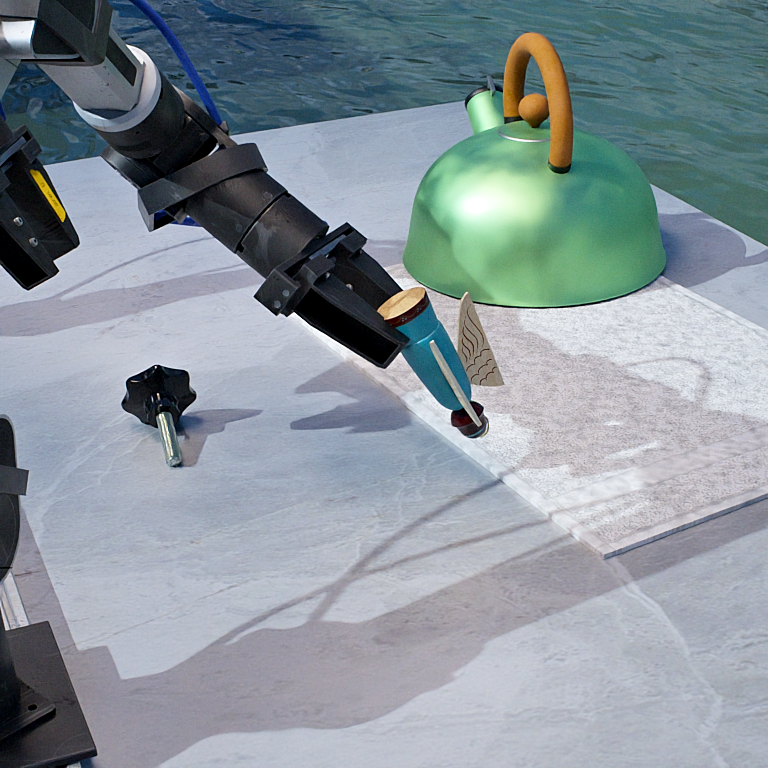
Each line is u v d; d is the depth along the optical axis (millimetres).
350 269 1019
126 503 1034
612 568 939
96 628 898
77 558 971
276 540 984
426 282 1357
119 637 889
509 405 1141
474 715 812
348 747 791
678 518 983
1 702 767
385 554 964
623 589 918
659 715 805
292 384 1197
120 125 913
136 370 1230
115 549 980
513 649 866
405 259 1405
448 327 1278
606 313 1294
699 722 798
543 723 803
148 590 934
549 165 1304
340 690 837
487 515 1004
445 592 922
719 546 957
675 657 852
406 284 1369
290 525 1001
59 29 739
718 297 1328
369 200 1598
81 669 861
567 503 1006
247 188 981
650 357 1210
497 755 781
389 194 1614
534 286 1302
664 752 777
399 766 776
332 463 1076
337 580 939
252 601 920
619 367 1195
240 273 1419
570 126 1280
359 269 1017
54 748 756
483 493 1031
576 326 1271
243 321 1315
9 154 1035
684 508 994
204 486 1052
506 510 1009
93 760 786
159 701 832
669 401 1138
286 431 1124
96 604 922
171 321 1320
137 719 817
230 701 830
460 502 1021
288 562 959
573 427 1105
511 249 1296
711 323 1267
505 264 1301
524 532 983
